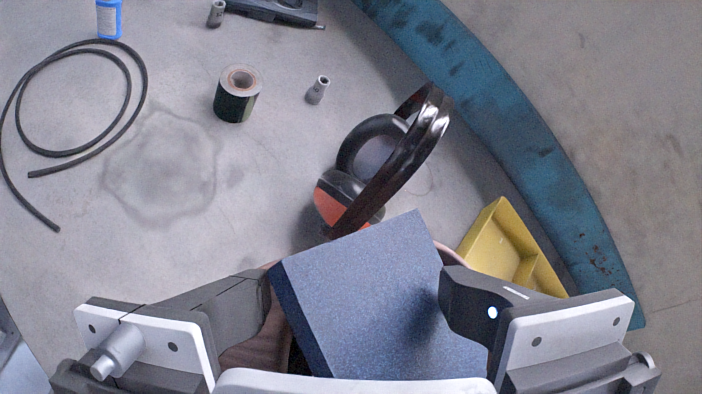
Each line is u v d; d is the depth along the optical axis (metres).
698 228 0.355
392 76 0.528
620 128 0.407
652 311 0.487
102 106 0.304
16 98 0.248
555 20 0.394
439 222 0.454
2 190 0.218
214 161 0.346
